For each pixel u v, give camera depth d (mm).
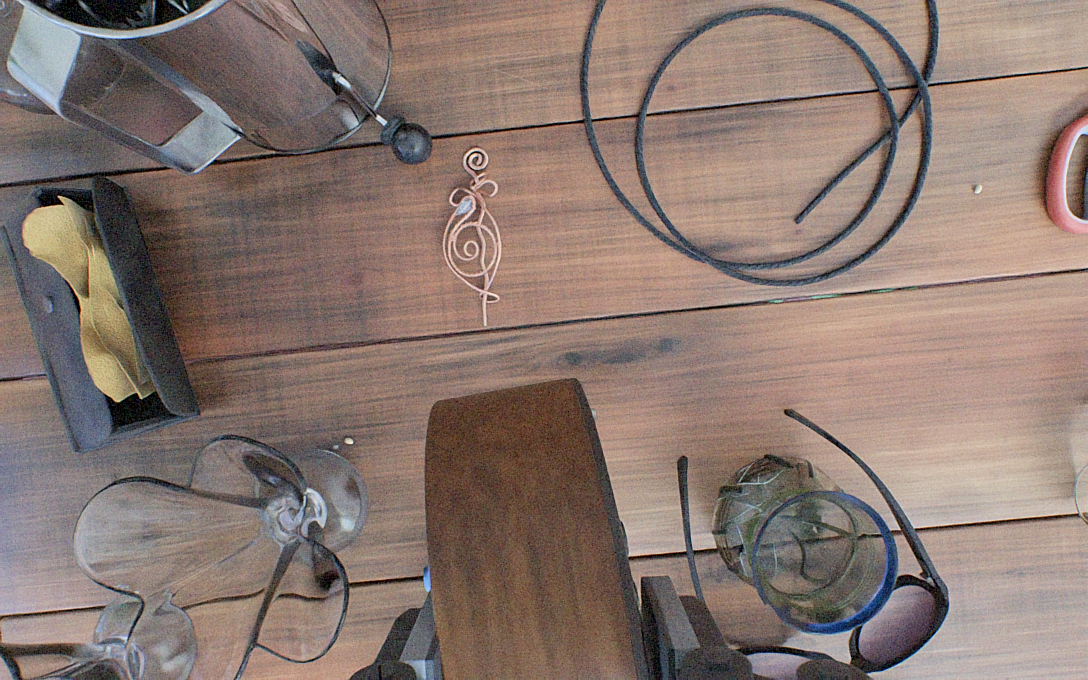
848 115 410
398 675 115
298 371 420
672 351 415
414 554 420
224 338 420
